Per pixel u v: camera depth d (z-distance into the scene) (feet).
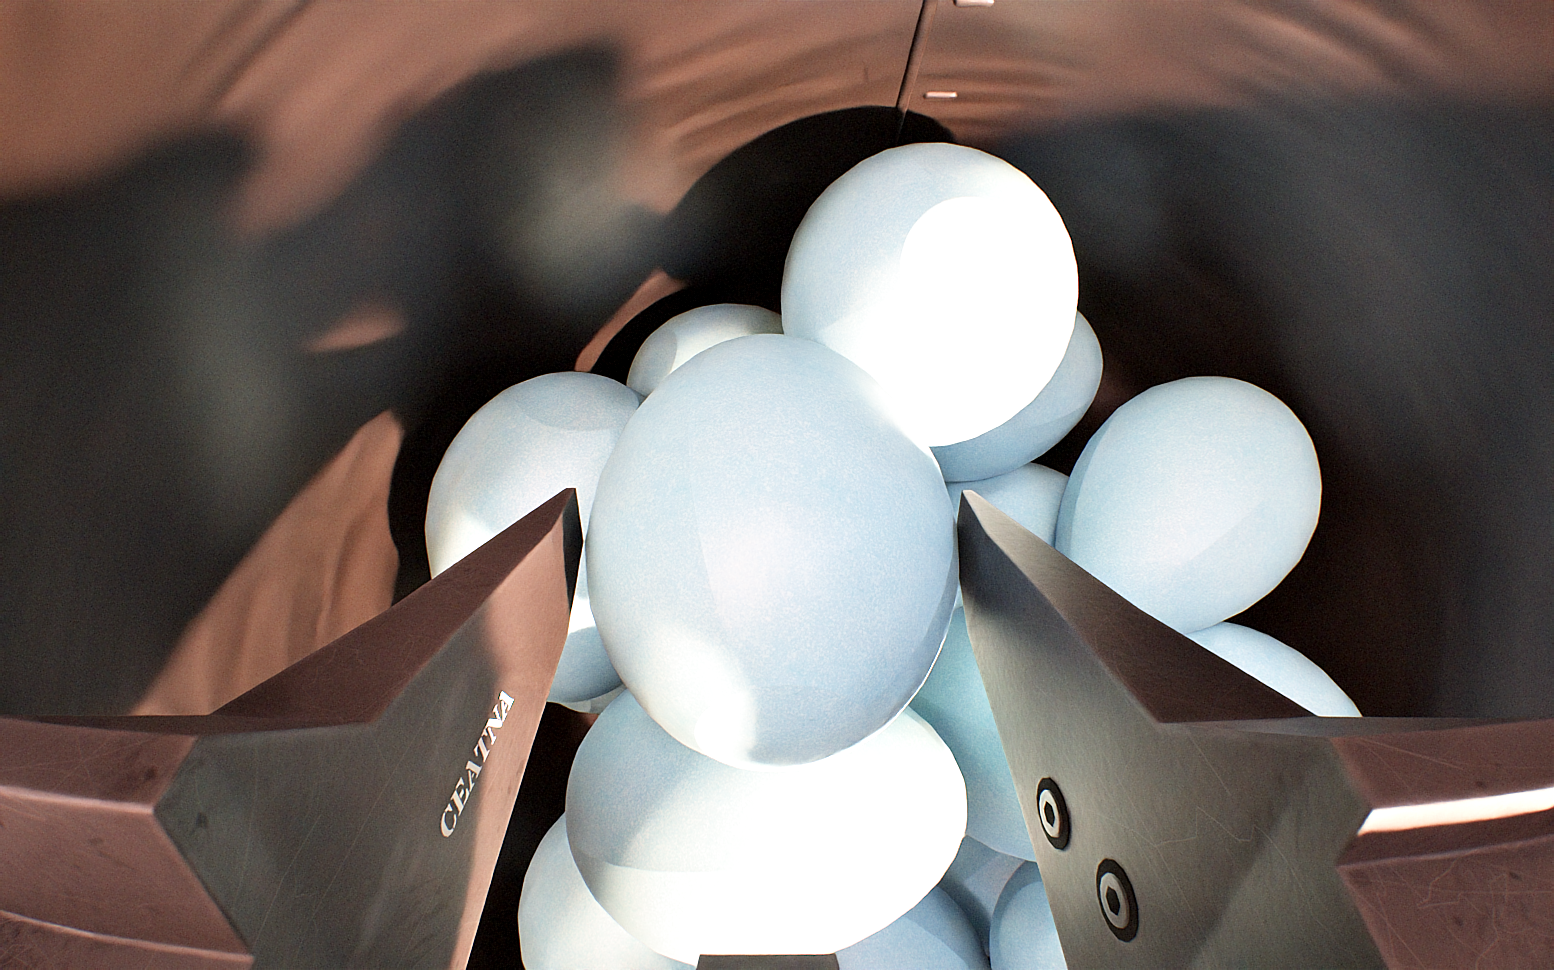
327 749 0.213
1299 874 0.179
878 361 0.470
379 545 0.562
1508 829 0.165
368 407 0.476
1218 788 0.213
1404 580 0.639
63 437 0.287
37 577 0.300
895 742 0.458
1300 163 0.468
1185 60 0.424
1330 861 0.169
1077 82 0.470
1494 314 0.453
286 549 0.462
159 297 0.294
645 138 0.459
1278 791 0.189
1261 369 0.691
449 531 0.498
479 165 0.392
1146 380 0.858
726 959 0.187
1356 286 0.531
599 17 0.341
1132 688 0.257
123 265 0.270
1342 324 0.571
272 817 0.191
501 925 0.679
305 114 0.288
